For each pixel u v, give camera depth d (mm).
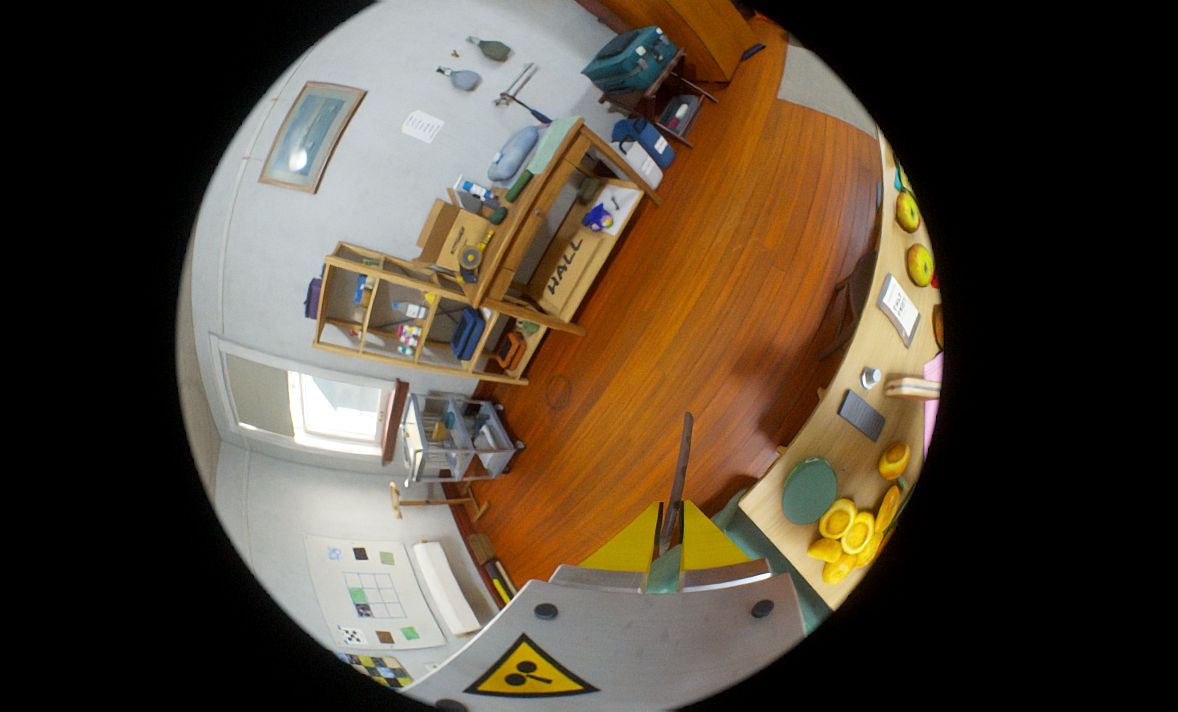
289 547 779
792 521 218
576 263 1553
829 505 179
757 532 450
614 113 1451
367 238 1200
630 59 783
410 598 1184
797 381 785
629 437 1325
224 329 703
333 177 883
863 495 151
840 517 161
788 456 295
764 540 423
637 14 689
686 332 1214
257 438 1114
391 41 504
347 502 1624
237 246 607
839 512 166
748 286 1009
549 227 1779
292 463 1452
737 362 1006
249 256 712
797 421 749
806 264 793
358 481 1897
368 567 1208
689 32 670
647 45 734
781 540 246
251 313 862
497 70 966
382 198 1129
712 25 583
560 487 1578
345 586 894
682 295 1259
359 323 1421
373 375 1651
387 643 636
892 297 164
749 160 998
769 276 934
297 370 1242
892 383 145
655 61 819
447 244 1209
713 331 1113
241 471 833
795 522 214
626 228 1590
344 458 1817
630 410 1357
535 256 1853
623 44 761
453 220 1159
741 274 1039
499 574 1714
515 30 789
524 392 2007
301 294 1086
